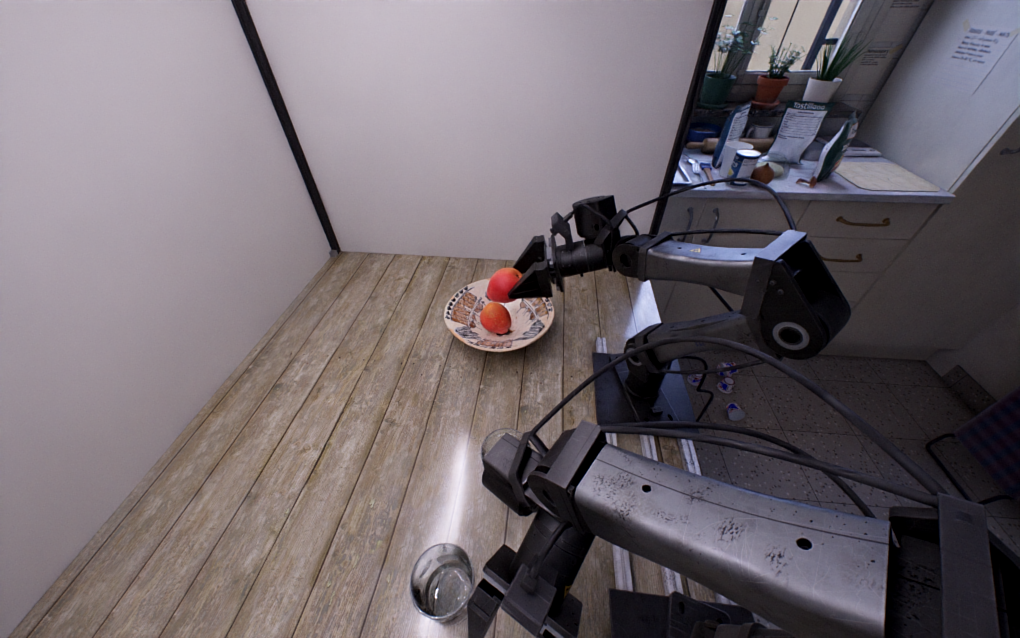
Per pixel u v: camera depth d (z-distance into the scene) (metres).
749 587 0.196
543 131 0.892
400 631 0.500
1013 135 1.118
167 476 0.663
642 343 0.646
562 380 0.809
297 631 0.502
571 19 0.743
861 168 1.404
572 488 0.282
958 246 1.373
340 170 1.020
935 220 1.315
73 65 0.528
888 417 1.626
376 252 1.200
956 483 1.400
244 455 0.690
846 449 1.520
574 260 0.670
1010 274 1.430
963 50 1.235
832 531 0.192
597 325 0.936
